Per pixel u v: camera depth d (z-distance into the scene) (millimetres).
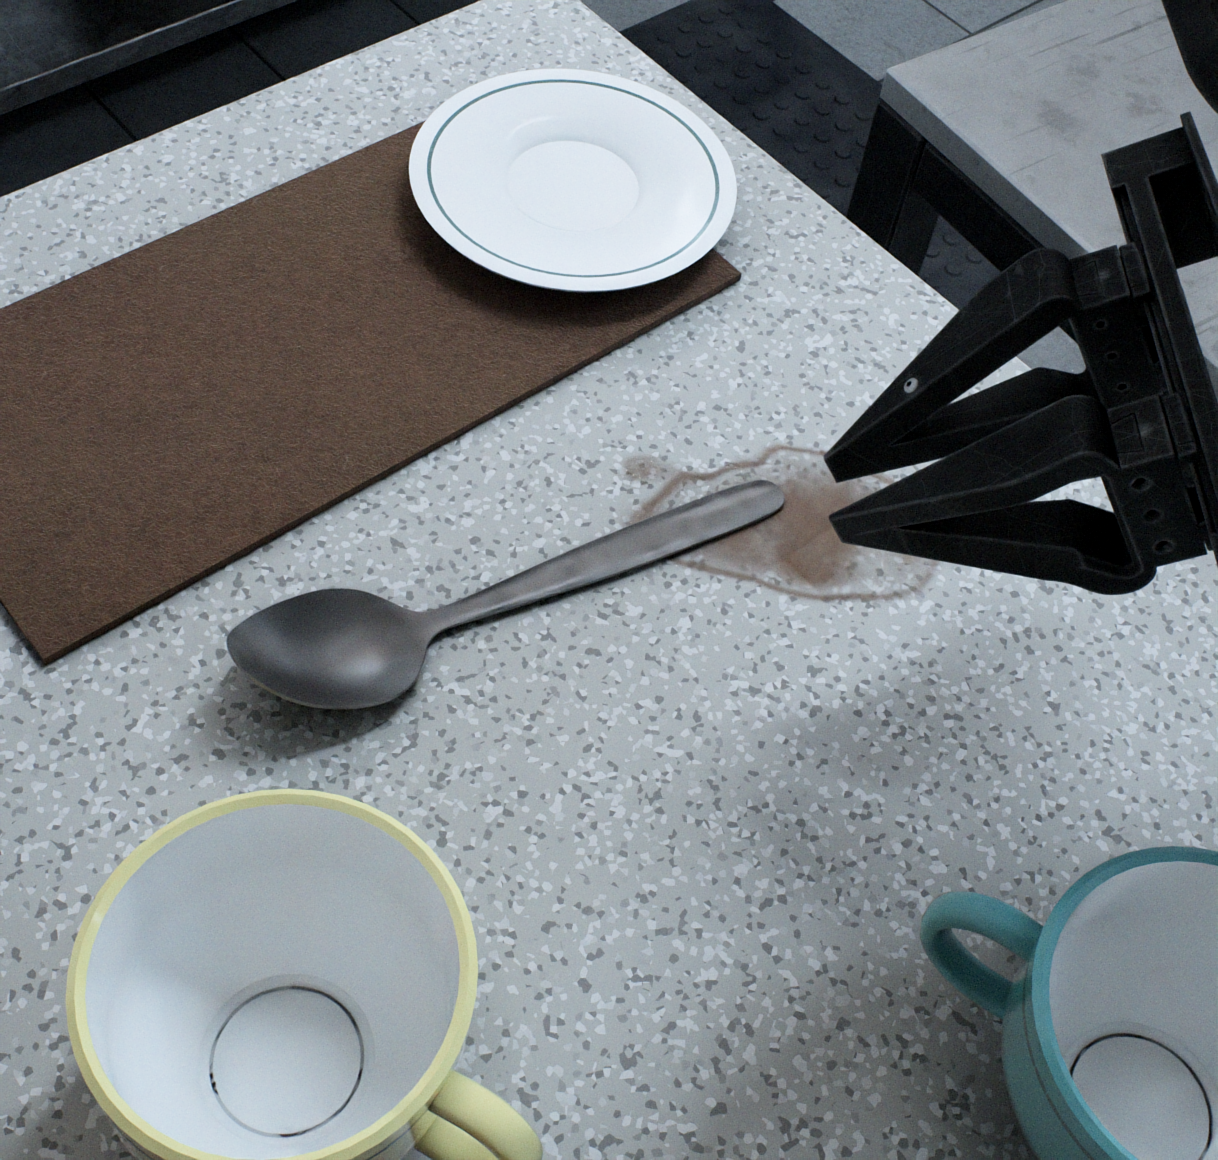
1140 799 488
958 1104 427
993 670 511
